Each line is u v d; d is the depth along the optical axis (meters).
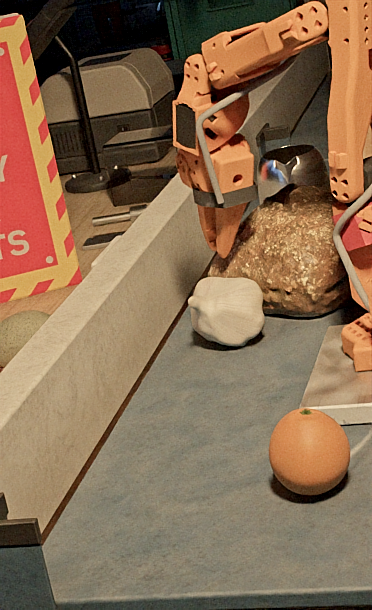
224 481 0.757
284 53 0.860
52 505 0.821
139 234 1.137
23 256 1.391
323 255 0.990
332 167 0.850
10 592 0.661
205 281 0.974
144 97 1.968
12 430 0.770
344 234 0.870
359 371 0.841
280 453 0.700
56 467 0.835
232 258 1.037
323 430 0.696
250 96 1.775
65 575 0.685
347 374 0.841
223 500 0.733
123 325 1.008
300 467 0.692
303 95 2.094
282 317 1.023
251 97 1.764
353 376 0.836
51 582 0.681
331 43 0.821
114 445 0.840
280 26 0.839
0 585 0.661
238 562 0.663
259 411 0.848
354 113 0.824
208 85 0.937
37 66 3.184
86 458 0.892
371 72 0.827
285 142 1.552
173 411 0.877
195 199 0.992
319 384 0.834
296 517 0.697
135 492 0.766
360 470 0.737
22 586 0.658
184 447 0.815
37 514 0.795
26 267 1.395
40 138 1.360
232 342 0.962
